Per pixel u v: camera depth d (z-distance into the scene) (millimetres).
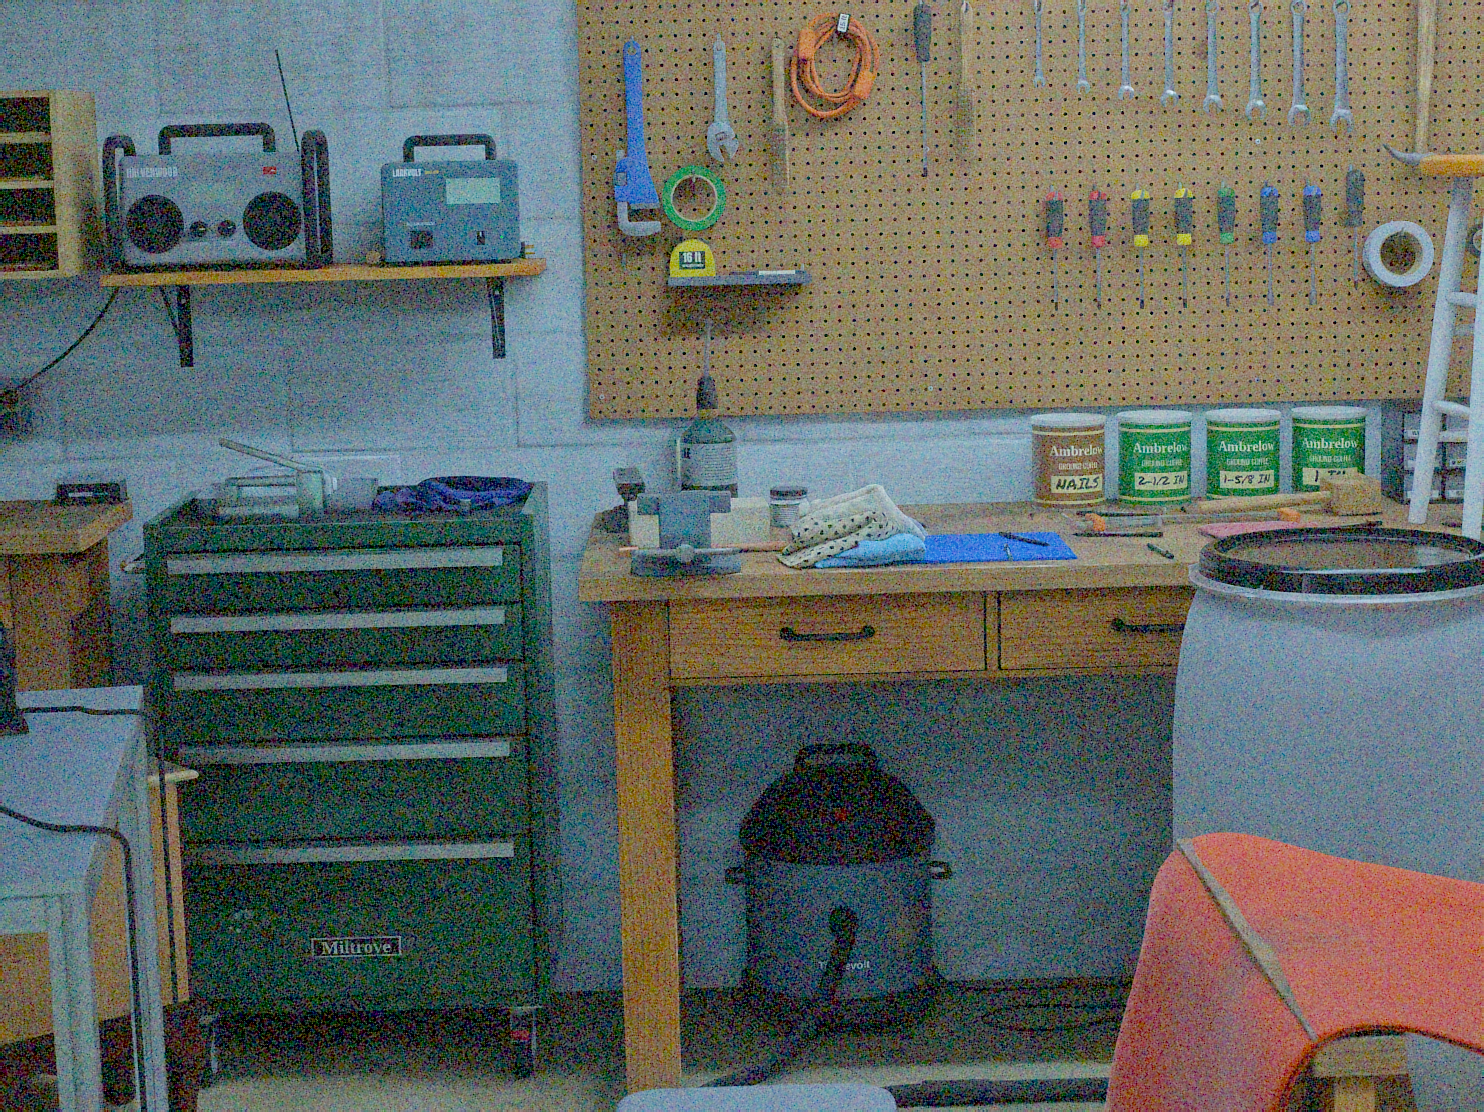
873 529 4208
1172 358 4880
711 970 5059
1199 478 4935
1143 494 4773
